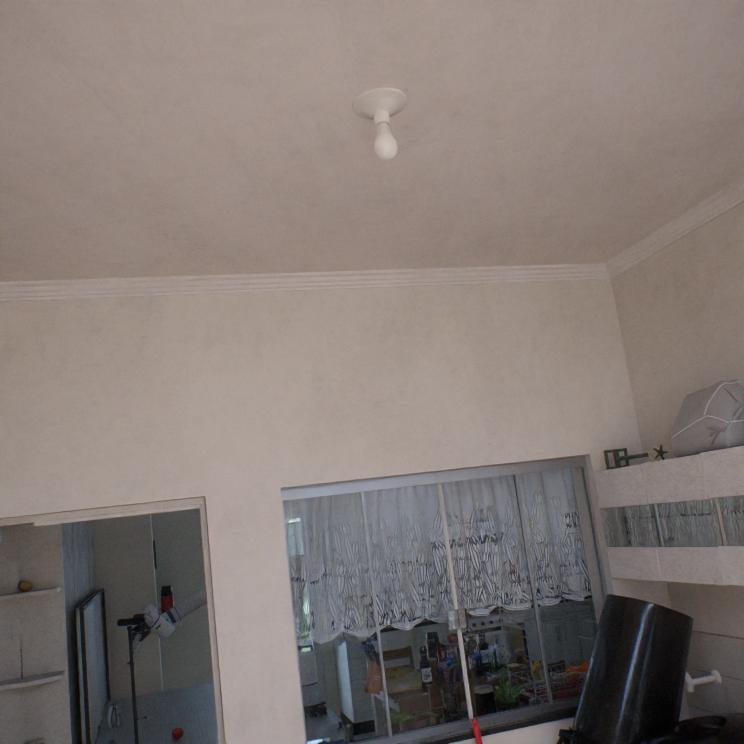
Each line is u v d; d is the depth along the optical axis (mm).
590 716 2885
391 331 3292
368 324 3271
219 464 2993
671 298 3228
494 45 1764
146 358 3003
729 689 3040
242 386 3078
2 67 1627
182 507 3002
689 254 3105
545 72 1903
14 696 3768
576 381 3474
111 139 1966
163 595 6796
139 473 2909
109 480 2877
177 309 3073
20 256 2651
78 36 1559
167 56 1658
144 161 2100
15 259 2672
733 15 1762
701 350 3076
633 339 3497
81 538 5016
